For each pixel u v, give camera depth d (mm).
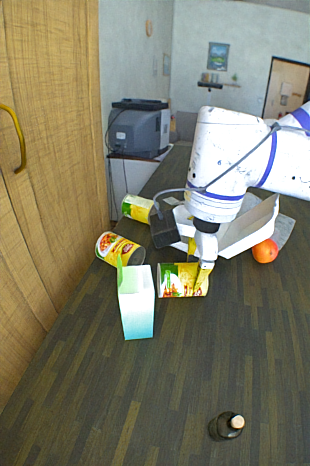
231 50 3605
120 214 1881
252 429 268
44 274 527
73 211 638
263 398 308
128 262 501
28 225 444
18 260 426
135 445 255
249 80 3881
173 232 370
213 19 3300
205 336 413
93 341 396
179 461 236
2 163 340
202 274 400
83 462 227
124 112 1389
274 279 536
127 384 334
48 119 440
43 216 501
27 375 325
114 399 311
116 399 312
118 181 1695
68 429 264
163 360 372
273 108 6268
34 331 512
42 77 380
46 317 553
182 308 467
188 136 2915
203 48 3711
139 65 2405
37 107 395
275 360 364
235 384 333
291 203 890
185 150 1421
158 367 361
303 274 549
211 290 508
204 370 357
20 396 293
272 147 267
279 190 307
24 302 467
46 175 483
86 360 363
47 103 421
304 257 606
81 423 274
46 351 368
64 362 355
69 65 449
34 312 501
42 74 377
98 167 729
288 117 361
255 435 260
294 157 264
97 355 373
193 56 3856
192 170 331
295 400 298
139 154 1549
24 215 426
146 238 658
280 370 347
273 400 303
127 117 1360
